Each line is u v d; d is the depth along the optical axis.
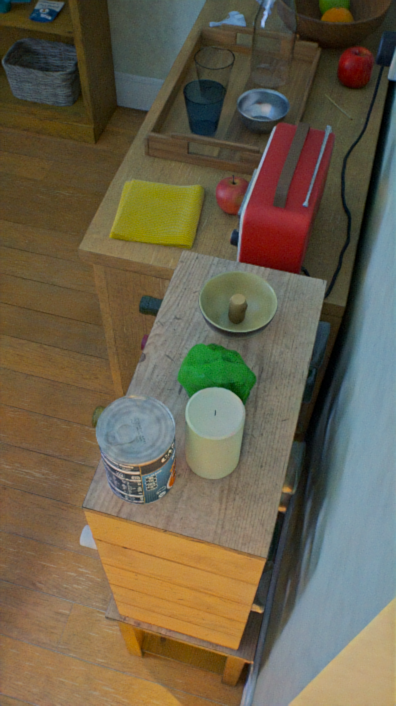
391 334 0.615
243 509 0.794
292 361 0.916
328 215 1.203
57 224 2.420
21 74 2.550
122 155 2.641
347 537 0.591
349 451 0.728
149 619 1.202
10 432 1.935
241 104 1.321
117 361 1.424
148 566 0.923
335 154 1.300
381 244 0.924
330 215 1.203
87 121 2.606
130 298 1.227
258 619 1.243
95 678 1.566
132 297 1.223
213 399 0.759
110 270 1.177
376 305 0.803
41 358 2.084
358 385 0.794
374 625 0.413
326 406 1.269
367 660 0.487
